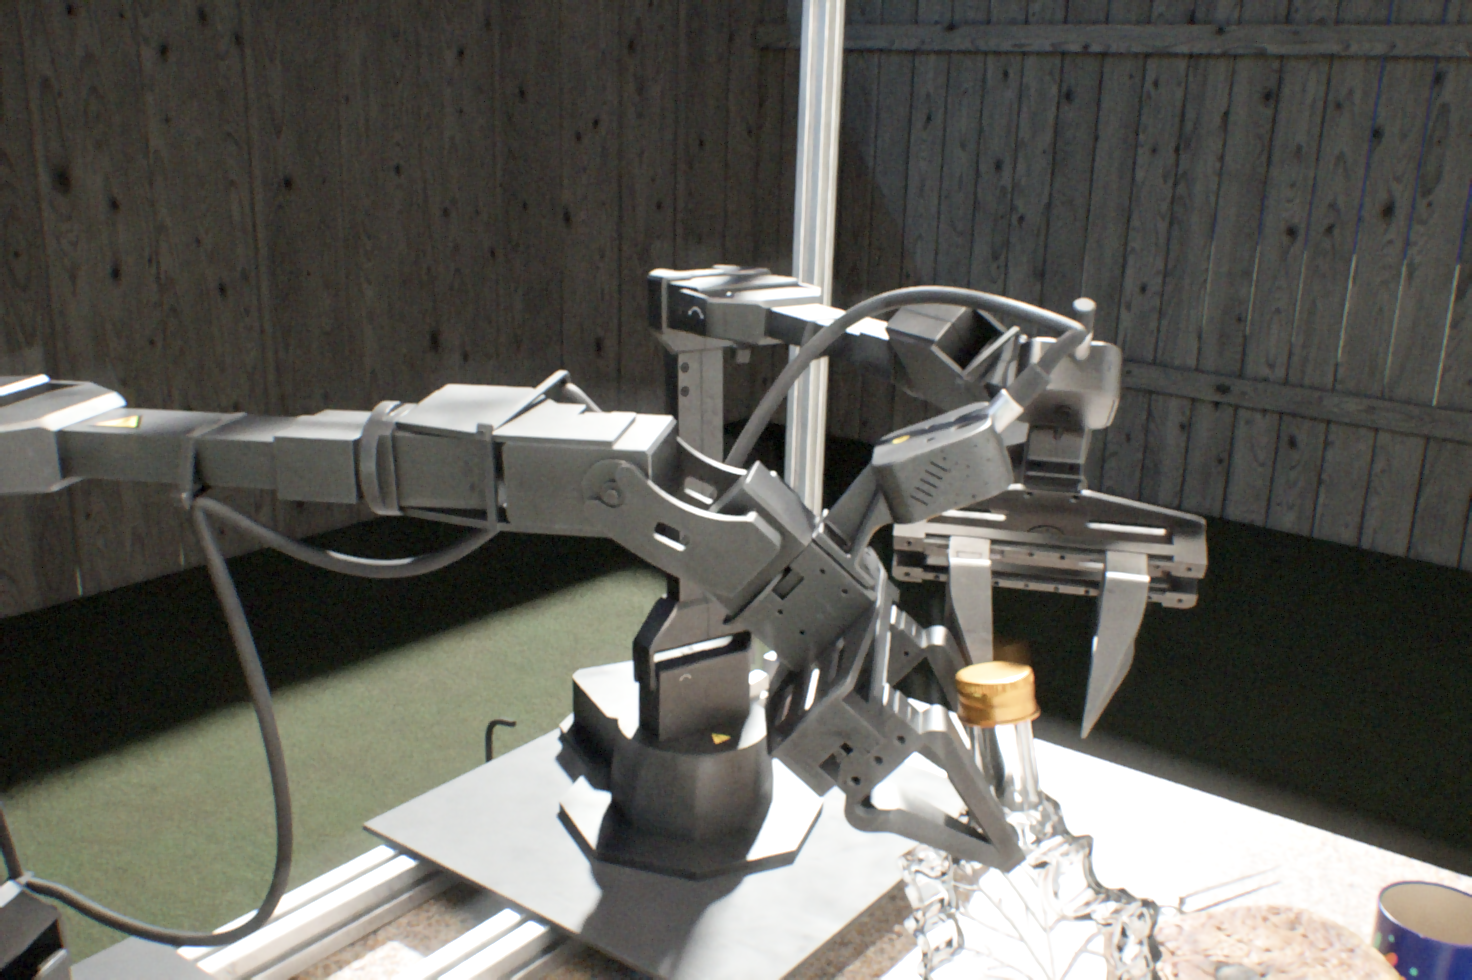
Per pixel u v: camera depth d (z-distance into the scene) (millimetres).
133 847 2630
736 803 1118
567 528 547
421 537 4392
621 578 4084
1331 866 1206
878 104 5312
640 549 537
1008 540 697
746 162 5670
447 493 561
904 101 5240
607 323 5228
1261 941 931
